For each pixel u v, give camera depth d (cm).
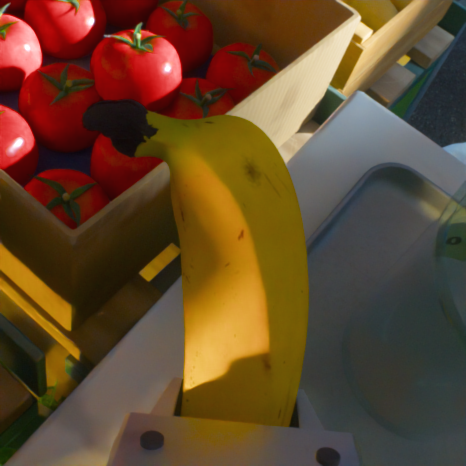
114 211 32.0
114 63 41.5
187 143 21.0
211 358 20.4
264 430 16.0
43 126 43.2
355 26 46.7
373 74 65.9
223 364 20.3
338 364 29.4
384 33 56.9
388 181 33.0
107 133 22.5
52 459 27.1
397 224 32.5
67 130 43.4
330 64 48.1
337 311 30.4
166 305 30.2
